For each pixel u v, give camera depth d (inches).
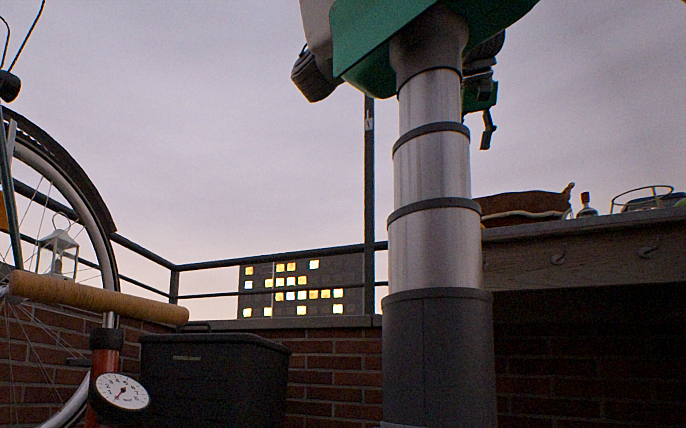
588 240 35.51
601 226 34.47
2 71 31.90
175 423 51.11
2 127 30.06
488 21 28.23
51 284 18.56
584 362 49.43
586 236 35.62
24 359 48.98
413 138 27.55
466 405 23.14
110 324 20.68
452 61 27.75
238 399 47.47
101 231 41.21
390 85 34.50
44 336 51.59
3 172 30.16
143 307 21.66
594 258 35.11
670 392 45.46
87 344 58.00
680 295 37.91
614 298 47.57
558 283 36.05
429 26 27.96
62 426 36.35
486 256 37.03
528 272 37.25
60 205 62.09
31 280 17.99
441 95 27.45
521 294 52.01
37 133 34.96
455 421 23.09
